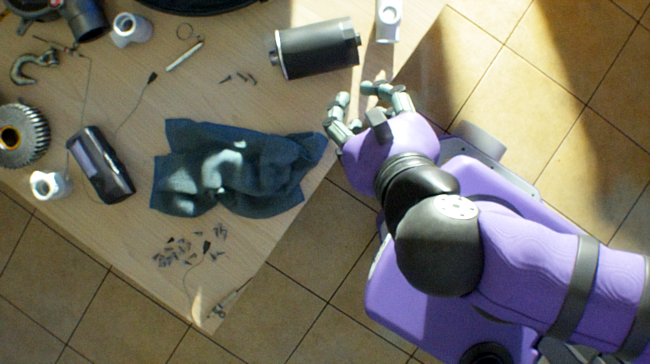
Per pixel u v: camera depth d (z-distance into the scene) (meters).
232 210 0.926
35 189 0.880
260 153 0.921
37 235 1.732
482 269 0.410
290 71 0.848
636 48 1.610
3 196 1.724
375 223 1.691
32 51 0.923
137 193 0.942
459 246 0.401
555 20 1.612
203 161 0.911
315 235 1.701
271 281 1.720
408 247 0.416
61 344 1.767
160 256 0.944
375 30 0.902
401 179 0.466
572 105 1.635
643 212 1.660
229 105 0.922
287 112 0.920
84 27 0.855
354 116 0.917
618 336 0.372
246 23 0.907
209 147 0.919
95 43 0.919
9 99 0.933
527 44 1.622
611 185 1.655
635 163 1.646
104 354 1.765
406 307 0.888
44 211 0.951
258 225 0.940
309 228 1.699
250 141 0.924
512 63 1.630
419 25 0.899
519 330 0.886
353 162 0.538
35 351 1.774
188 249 0.945
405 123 0.536
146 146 0.933
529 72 1.631
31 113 0.893
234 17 0.907
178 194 0.909
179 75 0.920
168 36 0.914
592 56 1.618
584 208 1.665
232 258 0.947
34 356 1.776
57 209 0.950
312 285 1.717
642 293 0.366
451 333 0.890
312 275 1.714
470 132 1.528
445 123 1.655
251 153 0.922
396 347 1.729
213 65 0.916
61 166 0.942
